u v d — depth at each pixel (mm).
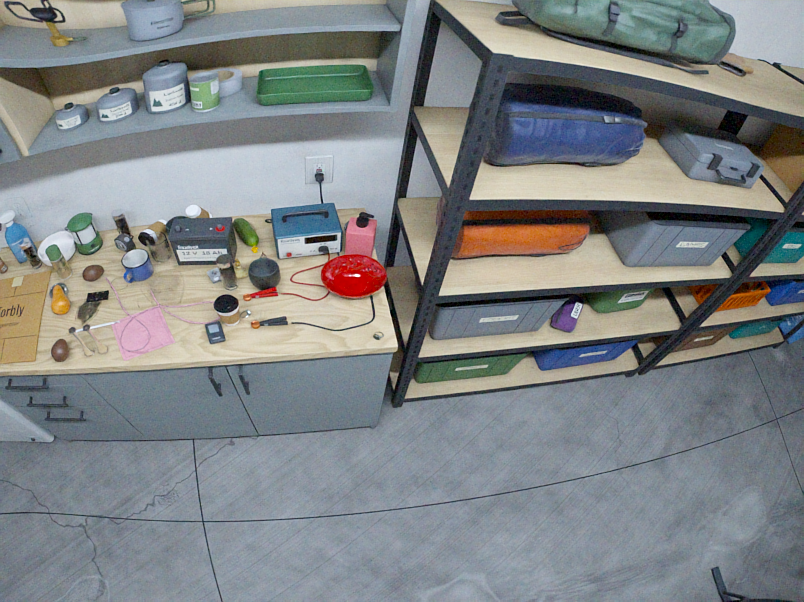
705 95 905
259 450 2079
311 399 1747
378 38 1142
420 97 1371
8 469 1763
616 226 1671
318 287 1534
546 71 841
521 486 2101
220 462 2018
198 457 2016
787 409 2462
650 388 2475
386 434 2196
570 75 853
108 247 1545
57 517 1682
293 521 1902
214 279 1483
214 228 1440
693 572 1829
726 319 2144
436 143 1280
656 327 2062
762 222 1632
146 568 1635
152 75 947
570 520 2012
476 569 1844
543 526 1988
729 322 2136
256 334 1411
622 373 2433
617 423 2334
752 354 2691
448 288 1524
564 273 1615
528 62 818
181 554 1718
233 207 1650
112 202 1490
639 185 1286
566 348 2131
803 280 2031
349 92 1088
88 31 882
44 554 1569
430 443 2191
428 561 1854
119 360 1302
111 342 1333
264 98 1056
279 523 1888
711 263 1718
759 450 2279
